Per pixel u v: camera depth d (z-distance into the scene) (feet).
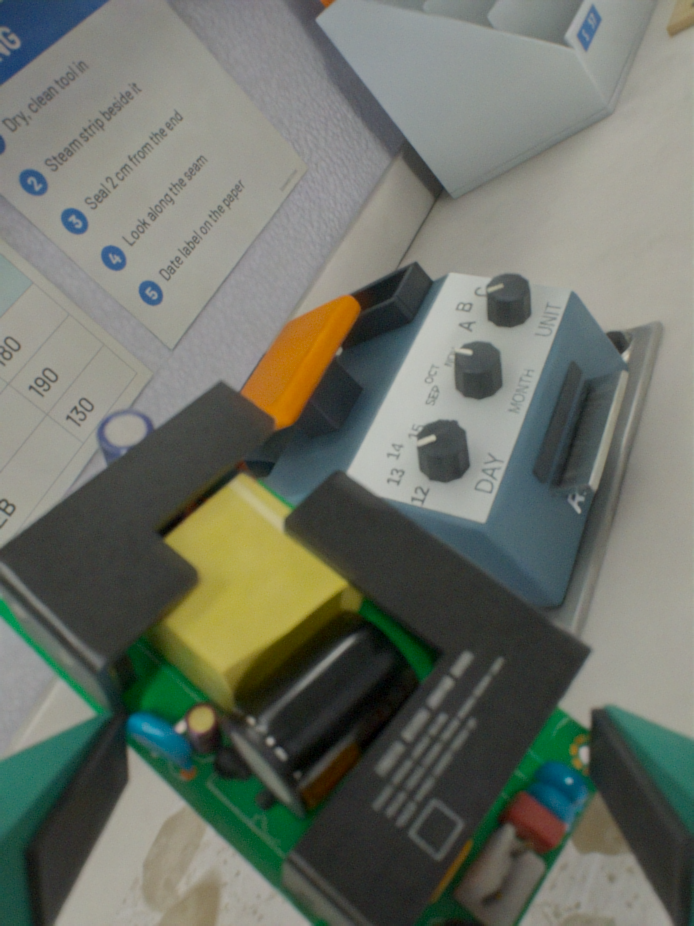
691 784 0.277
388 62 1.737
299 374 0.805
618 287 1.151
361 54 1.749
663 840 0.275
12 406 1.266
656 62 1.645
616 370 0.939
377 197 1.904
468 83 1.699
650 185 1.294
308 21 1.916
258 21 1.799
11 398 1.267
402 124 1.853
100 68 1.480
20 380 1.282
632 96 1.610
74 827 0.294
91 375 1.369
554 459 0.815
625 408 0.928
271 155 1.745
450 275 0.959
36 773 0.296
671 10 1.801
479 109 1.739
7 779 0.290
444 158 1.882
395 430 0.815
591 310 1.160
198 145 1.610
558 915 0.589
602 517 0.834
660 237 1.162
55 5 1.434
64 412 1.325
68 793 0.297
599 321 1.125
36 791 0.280
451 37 1.631
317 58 1.916
